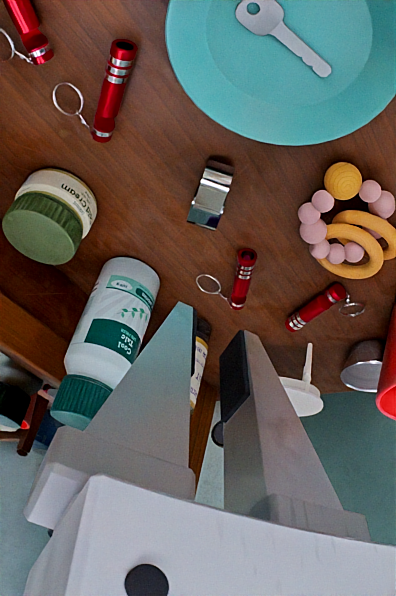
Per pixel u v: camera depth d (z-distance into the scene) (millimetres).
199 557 59
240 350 146
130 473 81
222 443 508
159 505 64
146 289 407
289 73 238
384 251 310
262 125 260
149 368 114
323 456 735
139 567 52
